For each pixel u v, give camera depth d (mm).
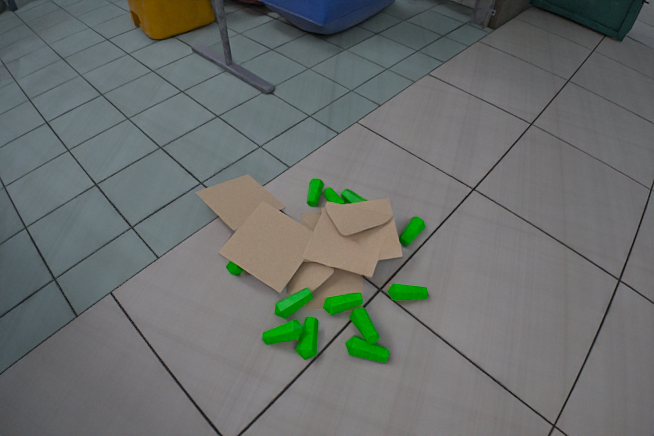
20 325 689
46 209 881
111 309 722
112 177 954
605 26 1586
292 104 1169
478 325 718
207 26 1521
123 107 1151
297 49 1396
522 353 681
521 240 850
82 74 1287
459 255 821
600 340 694
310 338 666
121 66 1315
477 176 981
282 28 1510
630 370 653
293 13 1356
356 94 1210
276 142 1052
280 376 652
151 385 634
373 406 623
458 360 674
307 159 1010
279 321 717
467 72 1321
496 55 1416
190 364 661
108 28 1529
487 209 908
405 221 880
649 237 861
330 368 663
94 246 816
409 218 886
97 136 1060
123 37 1468
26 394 606
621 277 787
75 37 1485
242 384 642
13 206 886
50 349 663
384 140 1066
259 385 642
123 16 1608
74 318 708
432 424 604
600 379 645
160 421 597
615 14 1531
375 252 752
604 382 641
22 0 1839
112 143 1040
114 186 934
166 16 1387
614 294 762
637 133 1136
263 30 1497
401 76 1288
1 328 682
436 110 1165
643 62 1486
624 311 734
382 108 1165
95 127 1087
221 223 865
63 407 599
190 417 603
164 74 1276
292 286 761
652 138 1124
